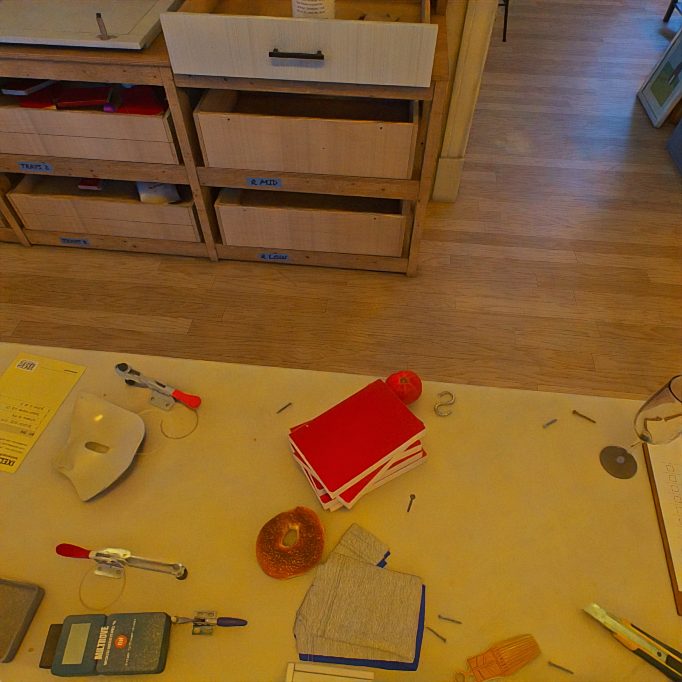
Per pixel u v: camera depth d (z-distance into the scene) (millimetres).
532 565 726
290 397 899
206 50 1492
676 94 2780
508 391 908
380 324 1997
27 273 2167
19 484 798
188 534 751
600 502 783
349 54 1458
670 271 2188
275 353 1907
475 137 2853
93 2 1746
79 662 622
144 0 1759
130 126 1751
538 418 874
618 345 1936
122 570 717
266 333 1967
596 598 699
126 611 687
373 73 1492
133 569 721
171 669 647
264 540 718
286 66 1504
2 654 653
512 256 2244
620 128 2918
